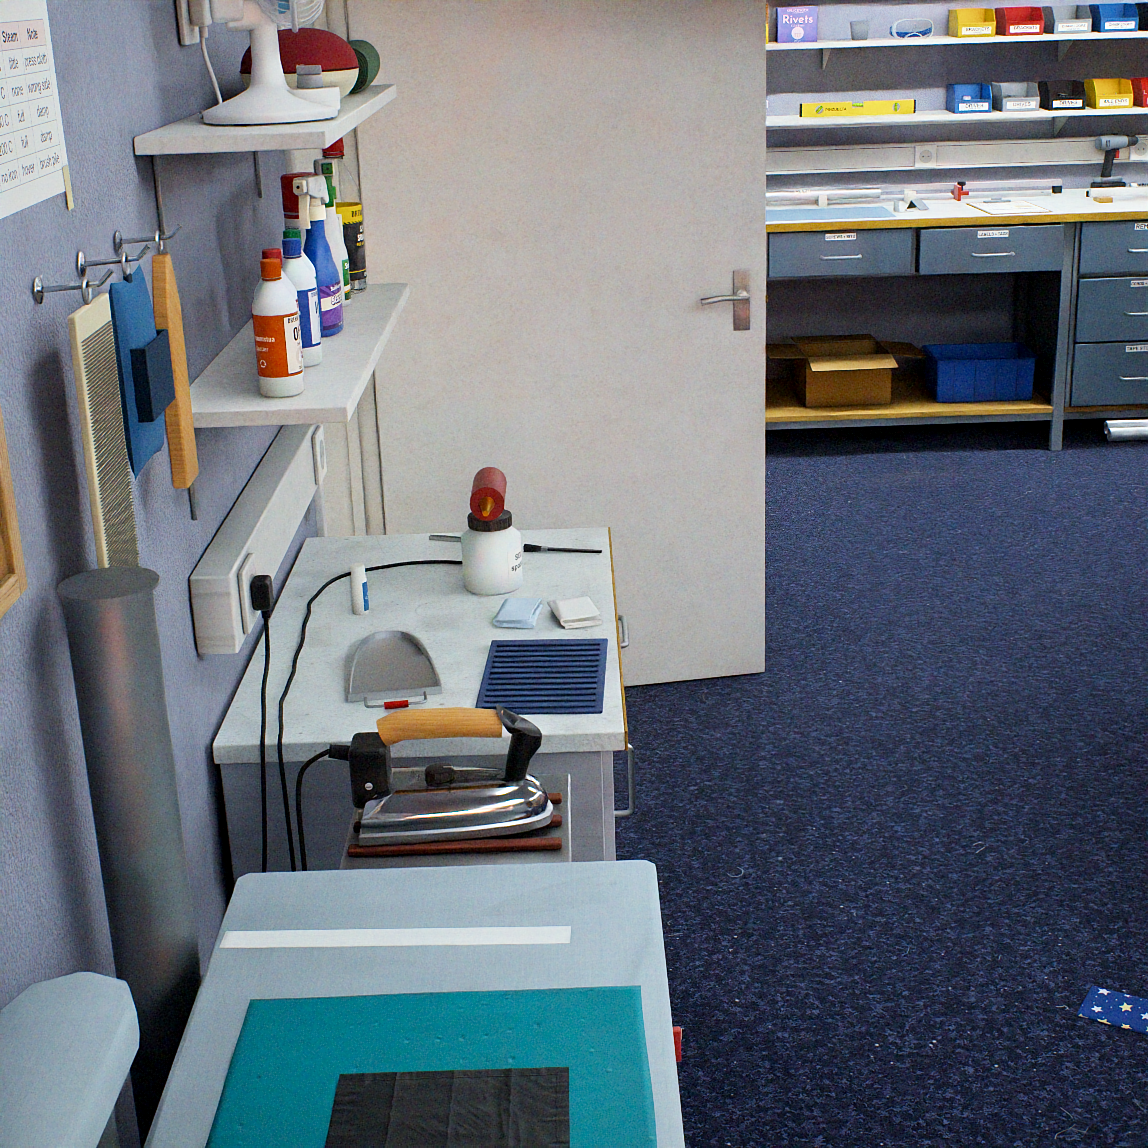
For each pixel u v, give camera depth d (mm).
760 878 3548
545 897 1731
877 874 3547
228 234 2471
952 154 6771
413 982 1592
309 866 2272
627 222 4109
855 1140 2747
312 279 2236
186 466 1915
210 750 2239
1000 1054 2950
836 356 6531
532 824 1926
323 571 2834
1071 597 5038
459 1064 1468
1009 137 6799
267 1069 1470
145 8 2025
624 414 4262
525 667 2398
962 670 4549
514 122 3985
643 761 4092
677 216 4126
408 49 3890
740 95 4060
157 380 1738
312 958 1637
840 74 6714
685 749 4147
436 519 4261
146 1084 1679
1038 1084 2867
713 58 4021
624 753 4137
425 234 4031
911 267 6292
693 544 4408
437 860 1889
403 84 3913
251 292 2633
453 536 2967
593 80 3987
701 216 4137
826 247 6246
